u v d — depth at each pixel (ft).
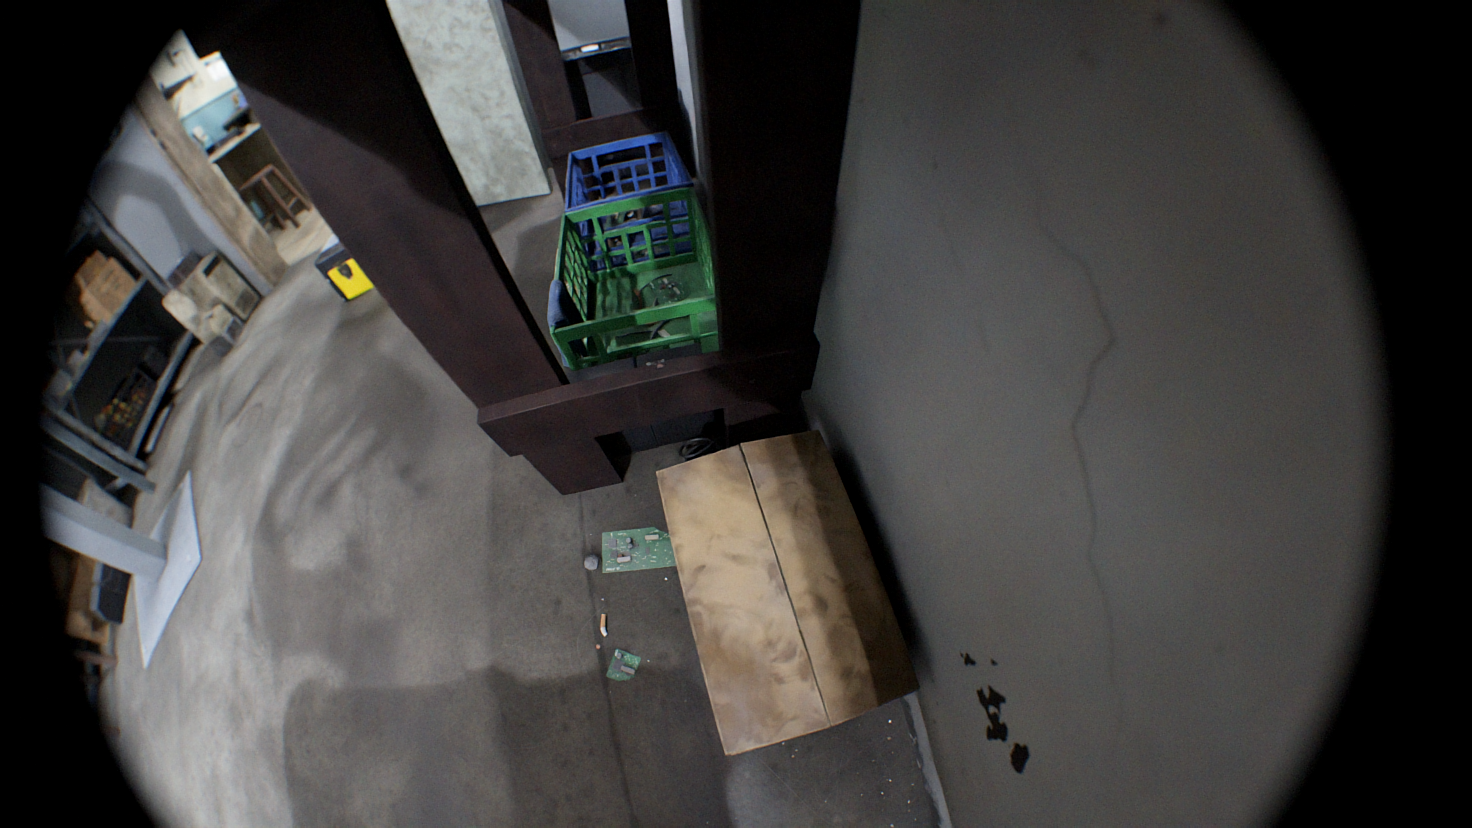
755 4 0.577
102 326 1.963
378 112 0.553
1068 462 0.636
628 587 2.046
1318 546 0.176
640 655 1.873
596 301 3.084
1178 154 0.267
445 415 2.676
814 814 1.447
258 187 4.866
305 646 1.836
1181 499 0.396
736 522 1.544
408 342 3.130
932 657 1.322
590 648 1.895
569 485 2.223
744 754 1.618
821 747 1.608
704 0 0.558
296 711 1.610
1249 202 0.200
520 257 3.576
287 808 1.256
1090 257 0.480
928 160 0.787
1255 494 0.272
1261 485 0.262
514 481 2.381
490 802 1.482
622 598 2.018
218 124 3.848
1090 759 0.551
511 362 1.336
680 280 3.121
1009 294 0.696
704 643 1.361
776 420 2.115
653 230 3.542
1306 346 0.179
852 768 1.543
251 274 3.947
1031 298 0.640
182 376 3.546
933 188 0.812
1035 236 0.580
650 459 2.405
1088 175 0.423
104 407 2.185
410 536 2.224
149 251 2.522
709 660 1.330
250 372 3.333
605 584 2.057
